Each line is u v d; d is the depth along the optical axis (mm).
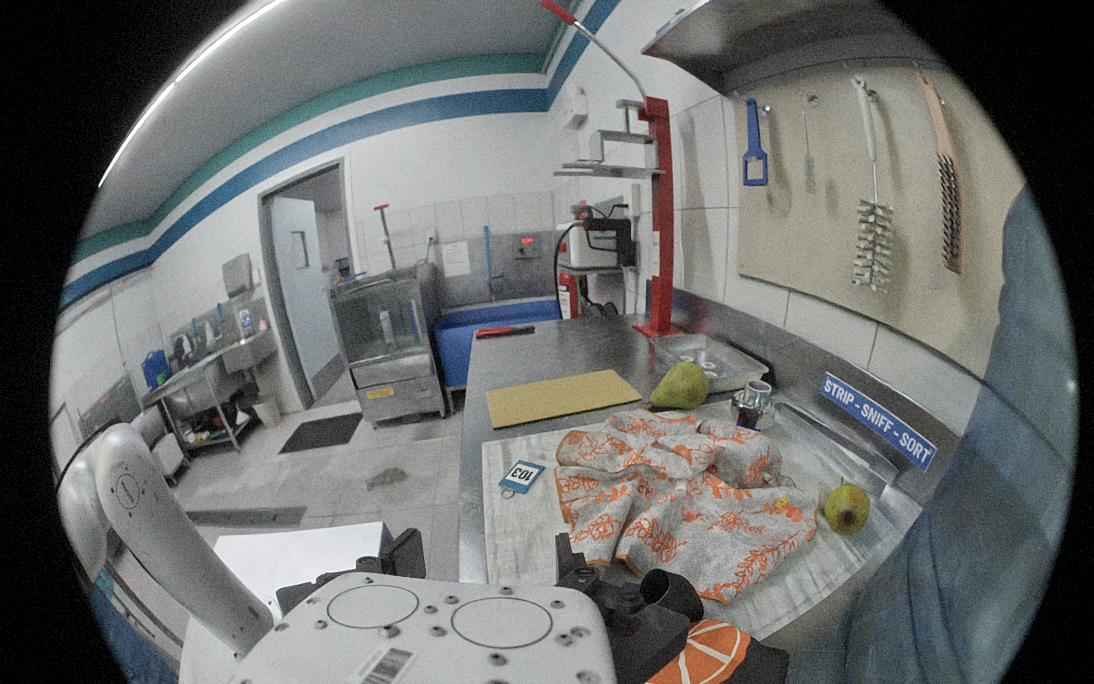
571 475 368
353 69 1022
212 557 171
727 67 342
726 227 600
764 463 285
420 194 1907
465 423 501
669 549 275
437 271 2221
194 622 161
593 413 509
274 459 1770
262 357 1867
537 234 2213
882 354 312
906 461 272
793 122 298
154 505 100
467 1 670
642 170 598
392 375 1919
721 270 662
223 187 1169
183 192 889
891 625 138
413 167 1783
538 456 420
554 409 514
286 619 54
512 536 307
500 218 2151
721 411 491
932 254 174
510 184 2033
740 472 300
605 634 75
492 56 1402
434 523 1366
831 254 353
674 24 237
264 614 218
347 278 1739
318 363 2657
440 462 1763
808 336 460
